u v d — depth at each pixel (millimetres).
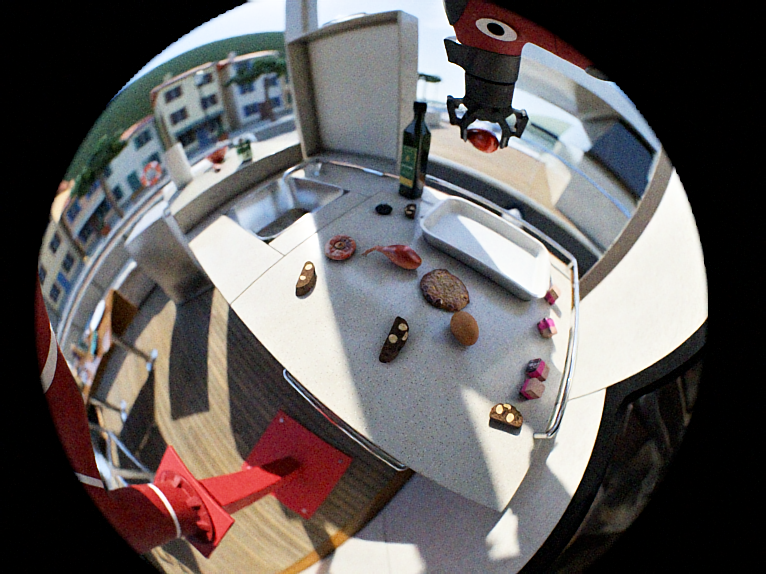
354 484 857
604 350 253
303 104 499
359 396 277
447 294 347
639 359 131
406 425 255
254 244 441
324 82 414
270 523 675
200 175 615
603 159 638
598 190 953
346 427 386
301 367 297
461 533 267
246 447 923
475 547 191
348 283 374
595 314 336
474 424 250
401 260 361
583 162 900
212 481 327
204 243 465
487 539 191
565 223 1293
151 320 1350
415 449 238
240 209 588
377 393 279
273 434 972
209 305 1424
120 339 779
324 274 385
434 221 450
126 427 753
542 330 313
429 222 431
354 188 560
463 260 388
